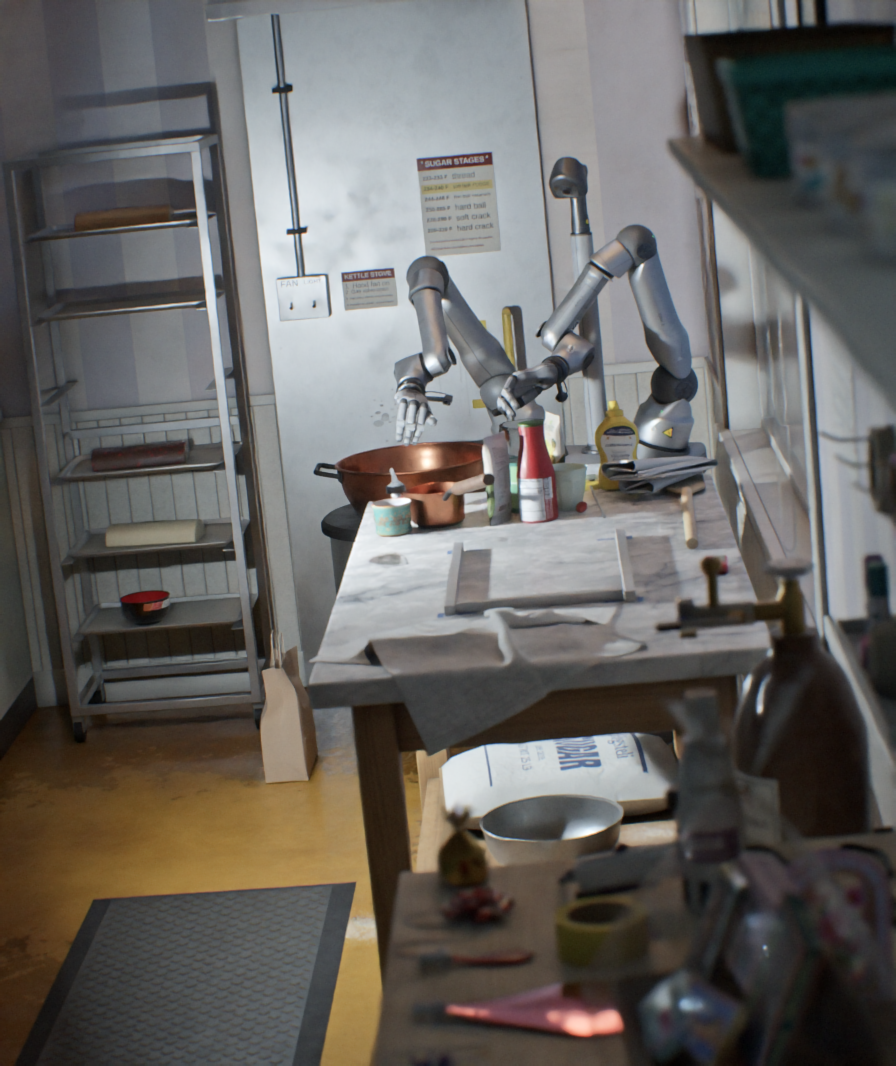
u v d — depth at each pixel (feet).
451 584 15.053
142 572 23.566
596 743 17.263
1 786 21.409
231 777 21.090
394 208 22.719
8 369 23.228
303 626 23.574
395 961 8.967
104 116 22.699
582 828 16.225
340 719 22.533
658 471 17.199
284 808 20.126
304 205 22.744
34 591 23.646
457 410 23.087
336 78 22.490
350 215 22.748
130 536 22.482
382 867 13.757
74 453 23.191
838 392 11.974
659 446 19.147
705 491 17.372
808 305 4.531
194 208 22.847
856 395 11.276
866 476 11.163
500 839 15.580
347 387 23.082
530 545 16.198
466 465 21.295
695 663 13.242
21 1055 15.540
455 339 19.308
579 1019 8.230
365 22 22.374
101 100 22.669
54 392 23.256
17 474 23.419
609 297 22.872
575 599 14.545
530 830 16.264
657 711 13.595
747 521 19.148
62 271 23.014
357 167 22.653
